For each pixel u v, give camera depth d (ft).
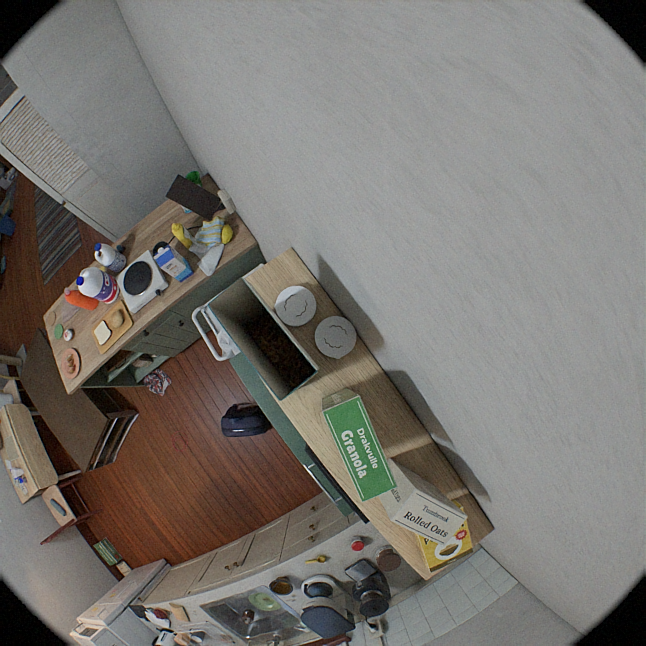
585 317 0.350
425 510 1.346
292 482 6.799
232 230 4.756
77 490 6.476
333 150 0.762
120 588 4.292
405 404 2.087
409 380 1.654
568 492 0.594
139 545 6.246
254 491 6.748
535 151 0.278
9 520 2.993
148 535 6.347
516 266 0.452
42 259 7.899
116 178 4.962
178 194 4.326
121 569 5.716
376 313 1.435
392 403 2.089
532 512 0.942
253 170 1.766
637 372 0.266
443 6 0.198
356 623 3.296
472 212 0.475
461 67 0.273
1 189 8.368
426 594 3.259
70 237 8.023
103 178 4.688
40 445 5.336
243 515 6.604
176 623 3.310
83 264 7.836
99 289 4.005
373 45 0.358
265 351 2.012
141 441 6.907
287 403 2.088
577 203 0.265
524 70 0.198
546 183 0.295
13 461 4.308
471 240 0.527
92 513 5.857
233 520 6.568
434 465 2.001
